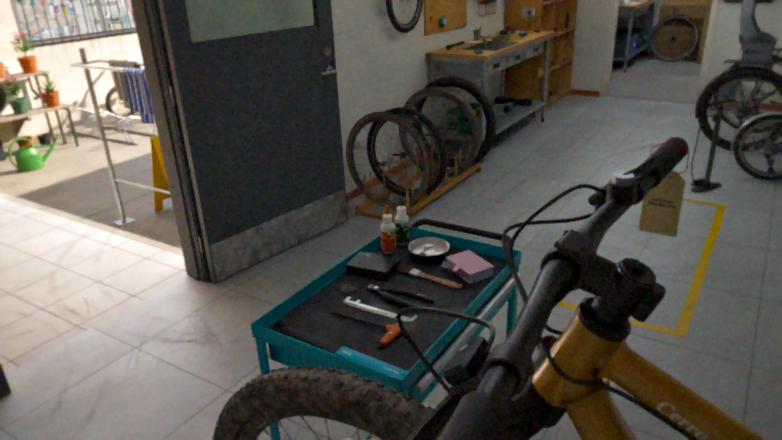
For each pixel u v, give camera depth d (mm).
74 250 3804
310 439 2210
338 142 3782
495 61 4912
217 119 3069
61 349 2808
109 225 4154
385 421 760
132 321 3005
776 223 3724
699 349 2600
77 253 3762
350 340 1375
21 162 5314
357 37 4109
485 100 4453
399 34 4545
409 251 1778
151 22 2791
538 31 5768
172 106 2944
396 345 1350
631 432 603
